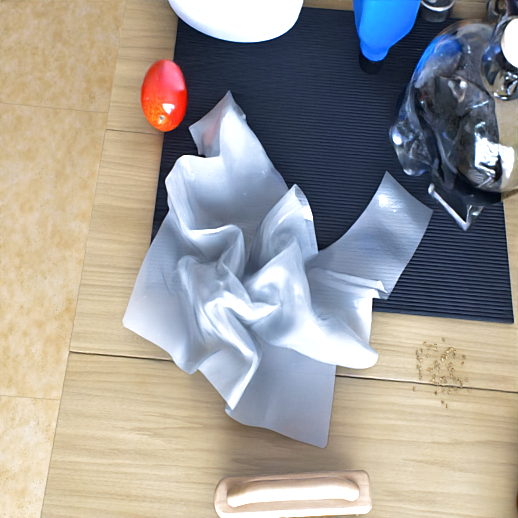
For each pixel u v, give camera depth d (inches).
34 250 54.28
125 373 20.76
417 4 21.51
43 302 52.66
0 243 54.44
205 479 19.65
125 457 19.83
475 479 19.84
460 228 22.69
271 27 24.45
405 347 21.28
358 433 20.25
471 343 21.38
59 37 62.21
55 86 60.21
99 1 63.90
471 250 22.40
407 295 21.75
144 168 23.47
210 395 20.56
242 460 19.87
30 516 46.88
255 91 24.58
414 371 21.00
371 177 23.35
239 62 25.04
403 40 25.58
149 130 24.05
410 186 23.25
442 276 22.03
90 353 21.04
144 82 22.63
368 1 21.16
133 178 23.31
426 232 22.61
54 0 63.79
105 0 63.96
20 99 59.60
